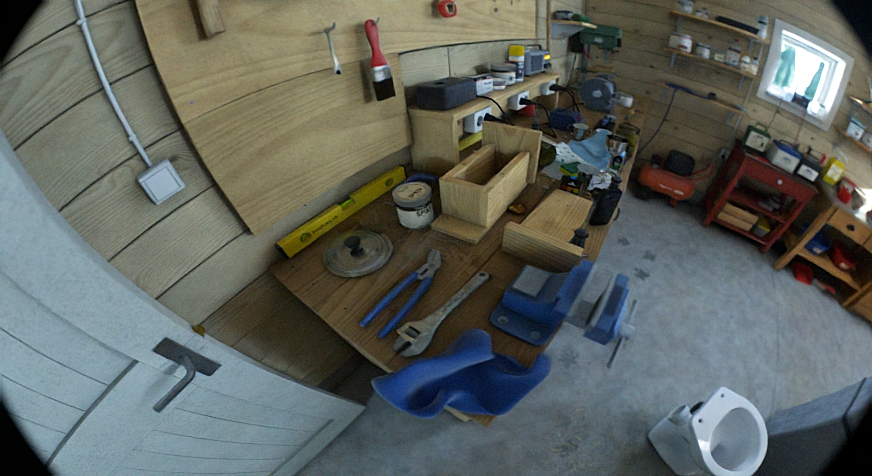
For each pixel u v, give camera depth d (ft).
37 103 0.366
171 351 1.021
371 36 1.602
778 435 1.364
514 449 2.940
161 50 0.768
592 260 1.920
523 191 2.604
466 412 1.211
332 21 1.415
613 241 5.750
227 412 1.489
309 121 1.747
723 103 4.106
